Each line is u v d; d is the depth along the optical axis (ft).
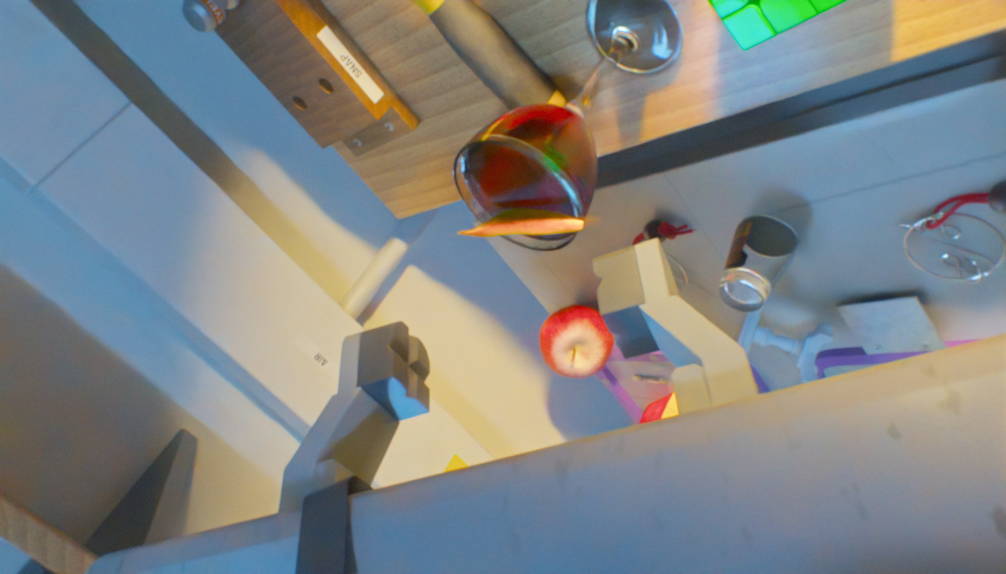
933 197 1.599
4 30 1.844
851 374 0.401
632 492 0.410
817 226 1.816
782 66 1.326
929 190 1.592
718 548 0.377
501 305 2.912
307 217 2.455
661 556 0.386
